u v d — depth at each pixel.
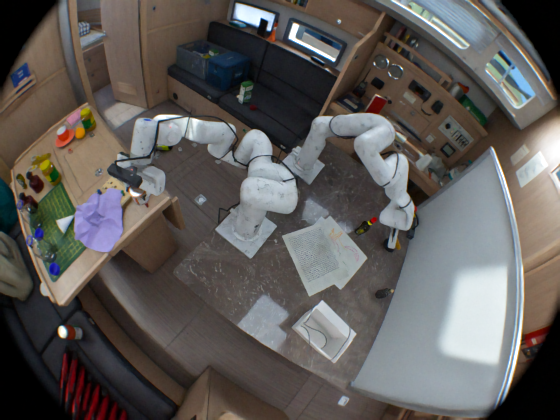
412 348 0.555
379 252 1.013
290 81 1.826
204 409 0.480
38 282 0.651
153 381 0.773
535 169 0.520
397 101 1.507
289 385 1.175
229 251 0.831
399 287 0.907
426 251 0.885
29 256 0.683
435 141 1.497
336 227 1.017
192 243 1.525
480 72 0.706
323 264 0.903
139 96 1.912
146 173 0.588
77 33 0.766
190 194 1.713
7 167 0.750
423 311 0.644
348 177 1.209
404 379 0.472
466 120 1.203
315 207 1.043
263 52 1.767
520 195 0.593
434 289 0.668
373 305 0.863
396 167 0.626
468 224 0.684
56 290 0.532
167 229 1.152
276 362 1.249
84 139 0.899
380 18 0.943
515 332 0.224
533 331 0.426
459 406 0.224
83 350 0.612
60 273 0.571
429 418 0.783
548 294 0.333
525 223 0.503
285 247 0.902
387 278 0.950
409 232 0.876
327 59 1.723
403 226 0.782
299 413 1.064
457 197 0.865
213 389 0.738
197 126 0.707
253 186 0.615
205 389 0.685
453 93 1.171
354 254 0.969
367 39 1.018
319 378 1.240
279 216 0.967
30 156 0.720
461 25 0.565
